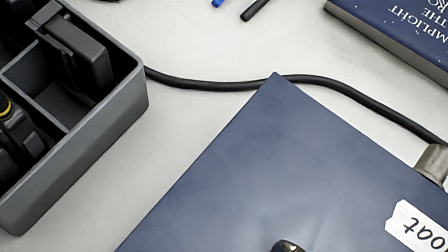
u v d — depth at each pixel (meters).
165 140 0.435
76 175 0.406
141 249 0.308
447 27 0.476
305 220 0.322
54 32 0.355
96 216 0.405
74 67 0.364
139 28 0.482
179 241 0.311
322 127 0.350
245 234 0.316
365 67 0.478
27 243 0.393
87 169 0.420
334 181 0.334
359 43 0.489
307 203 0.326
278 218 0.321
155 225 0.315
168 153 0.431
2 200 0.335
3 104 0.296
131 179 0.419
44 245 0.393
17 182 0.341
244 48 0.479
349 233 0.320
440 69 0.460
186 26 0.486
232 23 0.491
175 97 0.453
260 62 0.474
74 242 0.395
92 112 0.366
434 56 0.461
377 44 0.490
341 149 0.344
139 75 0.388
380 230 0.322
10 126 0.311
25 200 0.360
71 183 0.407
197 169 0.332
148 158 0.428
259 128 0.347
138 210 0.409
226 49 0.478
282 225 0.319
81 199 0.410
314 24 0.496
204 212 0.320
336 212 0.325
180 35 0.481
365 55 0.484
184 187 0.326
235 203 0.324
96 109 0.367
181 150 0.432
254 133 0.345
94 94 0.398
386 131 0.451
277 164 0.336
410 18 0.477
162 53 0.472
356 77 0.473
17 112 0.313
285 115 0.352
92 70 0.357
